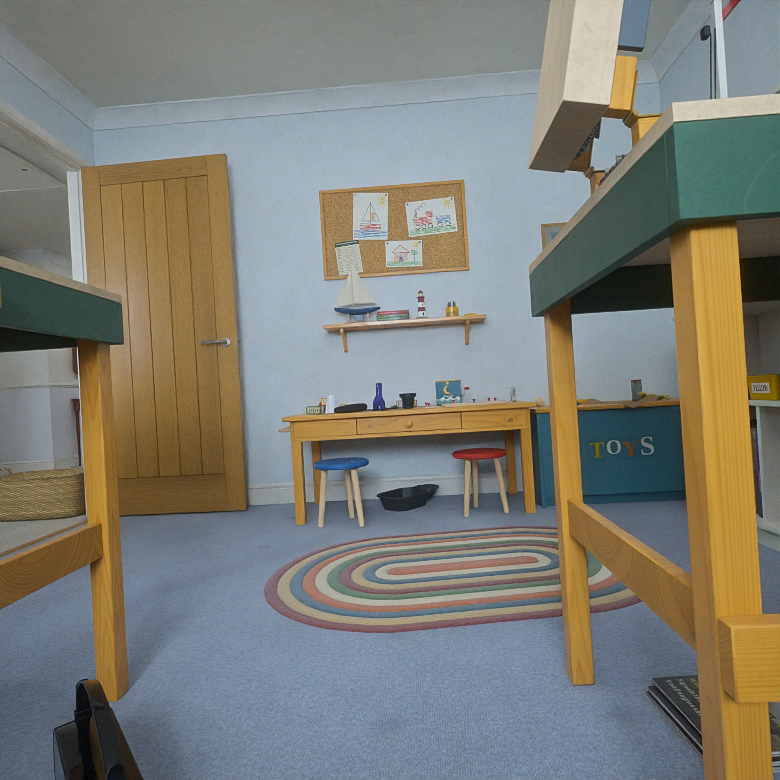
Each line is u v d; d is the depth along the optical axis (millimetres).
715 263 492
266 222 3025
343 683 1081
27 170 3675
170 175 2890
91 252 2925
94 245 2923
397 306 2989
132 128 3063
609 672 1062
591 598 1425
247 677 1128
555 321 1028
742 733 489
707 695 515
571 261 801
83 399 1070
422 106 2988
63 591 1746
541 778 787
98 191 2922
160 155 3055
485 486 2947
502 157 2967
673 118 475
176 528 2553
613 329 2935
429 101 2978
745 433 490
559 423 1027
